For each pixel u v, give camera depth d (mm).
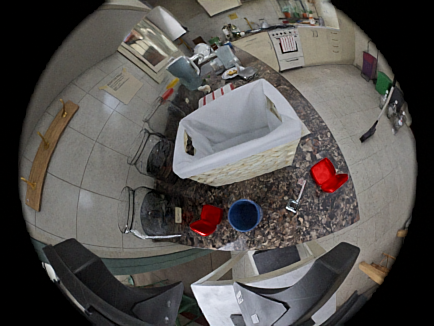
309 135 226
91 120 194
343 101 726
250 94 211
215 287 229
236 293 65
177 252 367
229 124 274
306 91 1089
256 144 142
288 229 192
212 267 1006
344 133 705
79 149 159
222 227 270
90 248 117
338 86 773
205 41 1249
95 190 194
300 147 233
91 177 190
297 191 209
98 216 180
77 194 138
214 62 558
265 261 571
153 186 391
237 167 214
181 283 71
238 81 452
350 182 138
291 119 131
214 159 170
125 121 324
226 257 989
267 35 805
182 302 766
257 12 573
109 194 233
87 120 180
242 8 539
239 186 287
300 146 234
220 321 148
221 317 158
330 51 572
